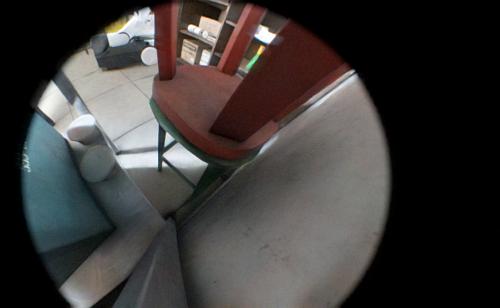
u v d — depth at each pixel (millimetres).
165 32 77
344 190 59
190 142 172
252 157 204
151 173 572
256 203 179
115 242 214
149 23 778
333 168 85
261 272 69
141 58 710
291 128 442
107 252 198
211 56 628
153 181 565
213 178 305
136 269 79
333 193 68
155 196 549
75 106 182
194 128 142
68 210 107
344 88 189
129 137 578
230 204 275
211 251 151
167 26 70
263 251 88
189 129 145
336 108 164
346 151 79
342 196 58
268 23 395
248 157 198
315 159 128
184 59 840
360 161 55
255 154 209
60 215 87
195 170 653
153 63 808
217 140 148
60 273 81
